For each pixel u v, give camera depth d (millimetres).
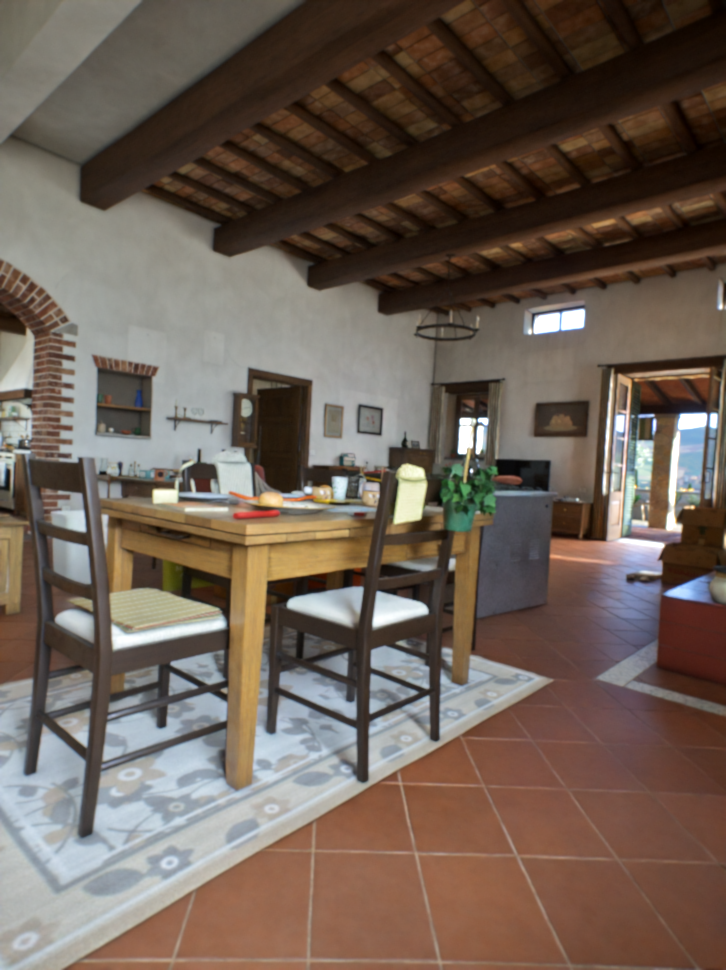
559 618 3793
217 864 1325
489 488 1762
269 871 1323
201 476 2780
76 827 1433
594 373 9003
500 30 3964
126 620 1522
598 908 1272
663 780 1823
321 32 3682
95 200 6077
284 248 7897
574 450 9194
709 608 2755
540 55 4176
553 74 4361
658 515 11434
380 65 4251
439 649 1971
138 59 4458
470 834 1494
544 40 3964
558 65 4169
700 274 8066
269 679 1956
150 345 6784
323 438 8960
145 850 1361
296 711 2141
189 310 7132
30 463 1573
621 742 2063
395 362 10158
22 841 1378
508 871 1368
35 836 1396
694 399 10814
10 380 8416
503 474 9732
